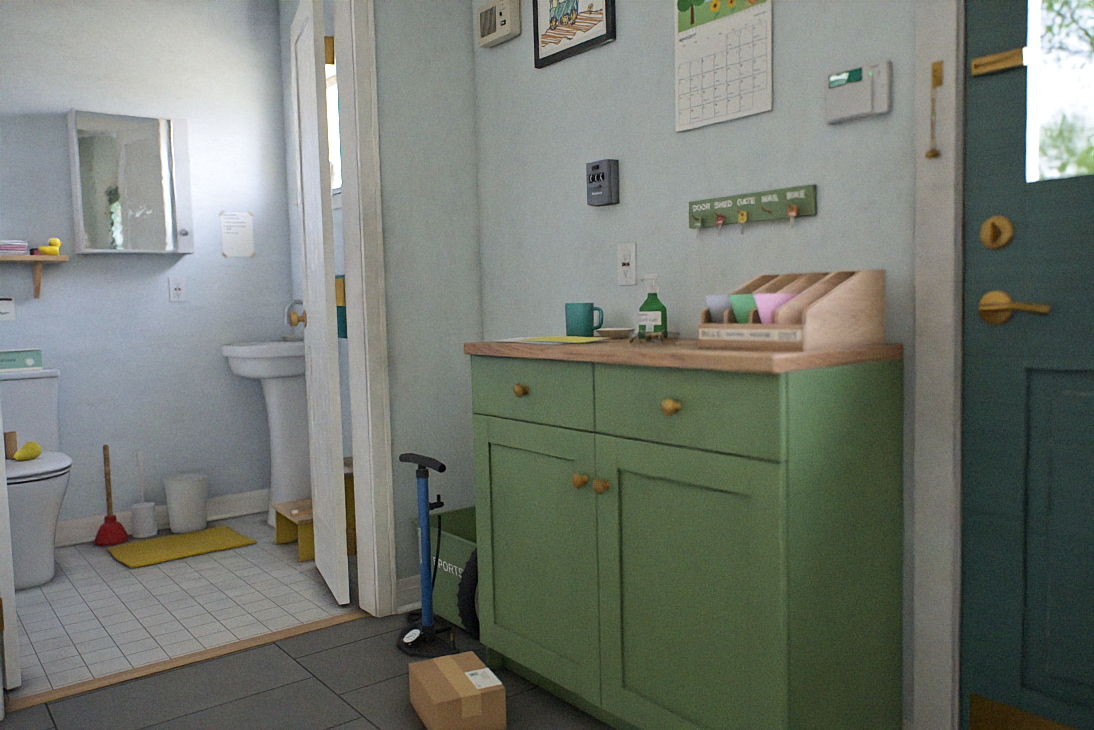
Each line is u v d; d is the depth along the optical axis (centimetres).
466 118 291.6
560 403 200.0
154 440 396.2
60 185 368.8
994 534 164.9
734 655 164.1
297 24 301.9
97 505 382.7
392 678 232.5
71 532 375.8
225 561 343.8
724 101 207.9
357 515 284.1
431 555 275.5
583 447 194.4
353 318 276.7
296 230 424.2
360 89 266.0
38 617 286.3
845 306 164.4
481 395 226.2
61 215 369.5
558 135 259.7
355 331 276.2
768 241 201.5
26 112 360.1
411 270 281.1
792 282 184.2
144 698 224.5
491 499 226.8
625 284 240.1
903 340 176.5
